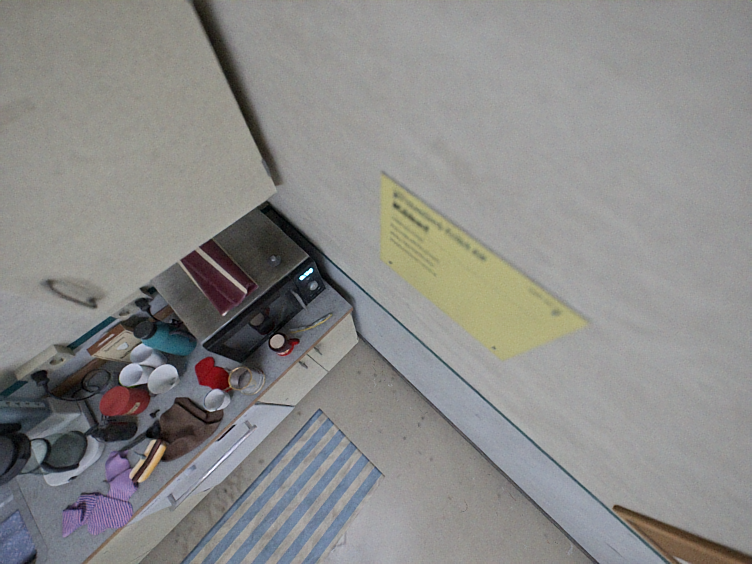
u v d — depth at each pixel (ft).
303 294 4.036
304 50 1.477
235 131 2.269
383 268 2.813
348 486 5.905
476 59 0.926
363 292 4.001
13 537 3.551
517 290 1.550
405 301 3.016
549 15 0.733
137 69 1.630
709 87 0.630
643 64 0.676
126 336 3.665
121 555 4.144
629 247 0.989
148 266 2.460
